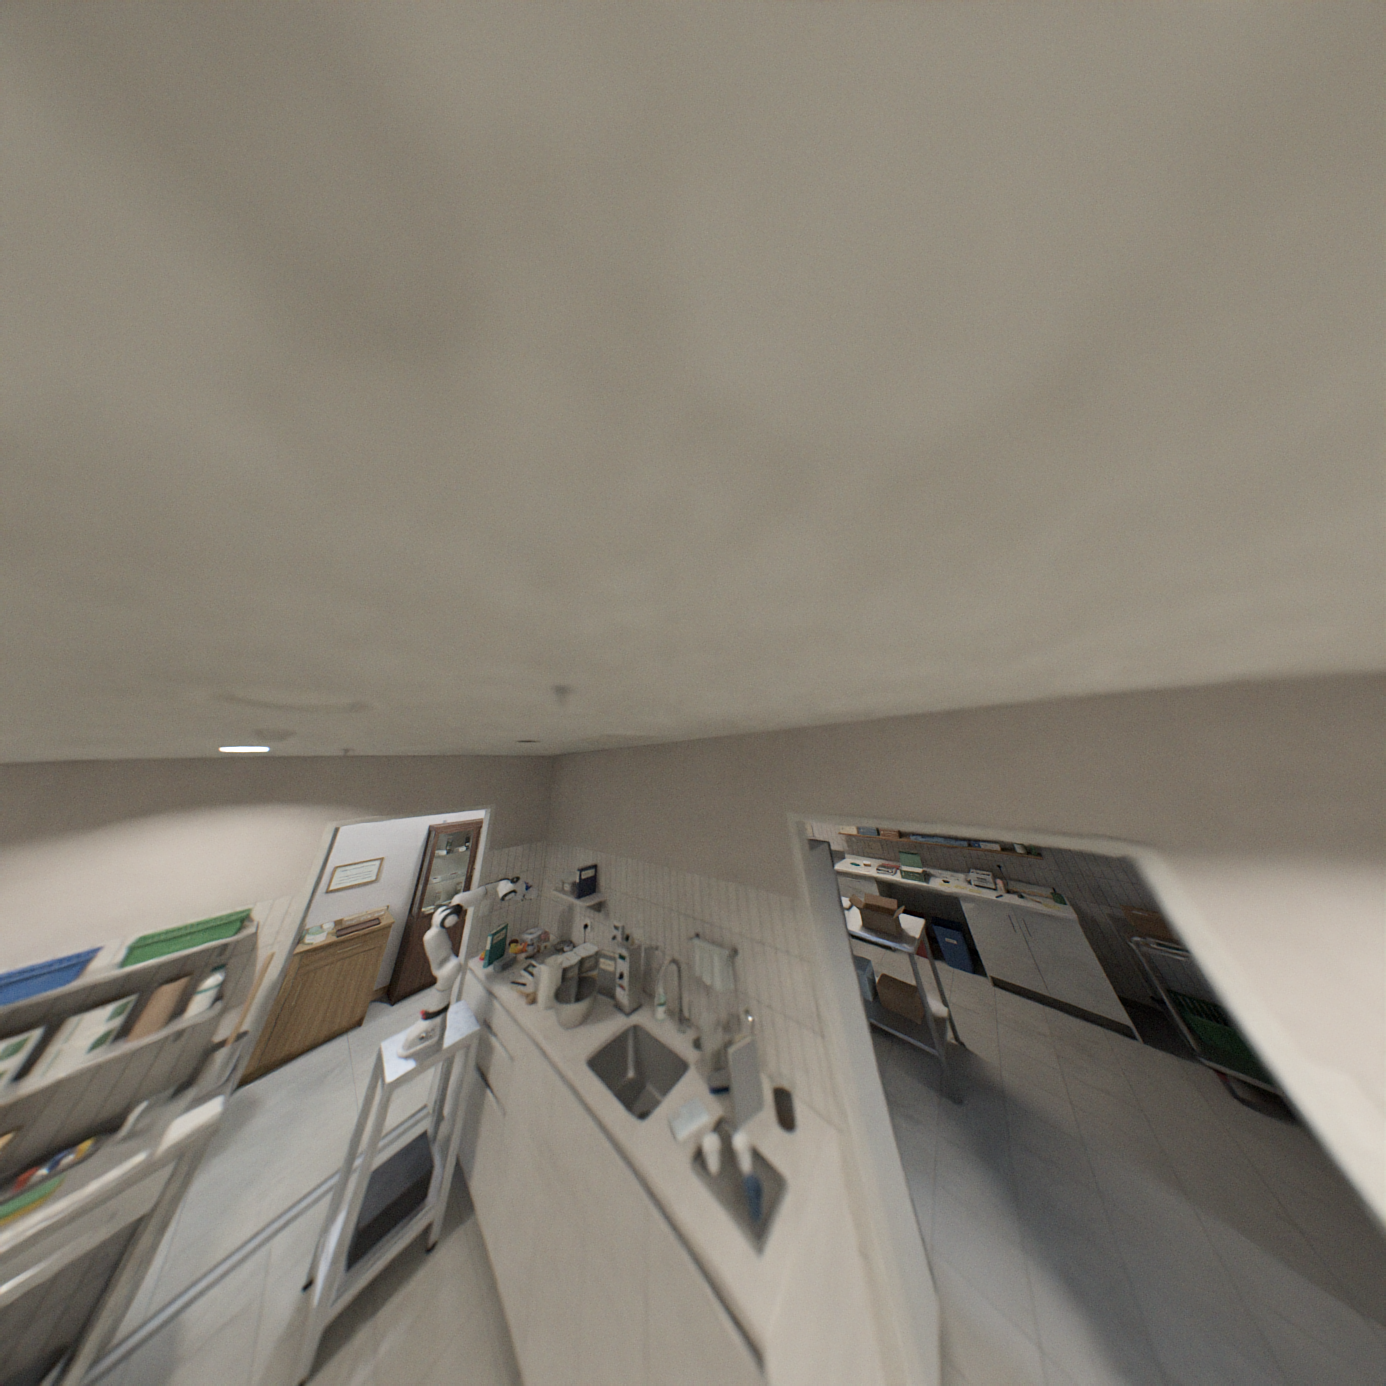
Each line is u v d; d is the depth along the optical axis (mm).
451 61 126
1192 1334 1779
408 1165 2019
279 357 193
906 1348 1308
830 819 1645
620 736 2018
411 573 368
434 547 329
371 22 119
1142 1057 2962
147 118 117
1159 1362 1704
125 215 159
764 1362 1034
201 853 2077
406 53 126
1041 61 133
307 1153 2418
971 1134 2306
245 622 474
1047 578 430
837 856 5187
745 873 1893
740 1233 1189
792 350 188
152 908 1965
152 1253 1967
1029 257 169
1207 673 934
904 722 1530
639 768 2698
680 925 2117
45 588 403
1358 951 925
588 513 290
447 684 793
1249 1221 2140
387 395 206
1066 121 143
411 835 4193
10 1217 1586
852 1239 1373
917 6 124
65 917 1843
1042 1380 1622
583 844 2991
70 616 461
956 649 673
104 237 165
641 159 138
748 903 1847
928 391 213
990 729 1340
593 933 2649
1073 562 400
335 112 120
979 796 1322
